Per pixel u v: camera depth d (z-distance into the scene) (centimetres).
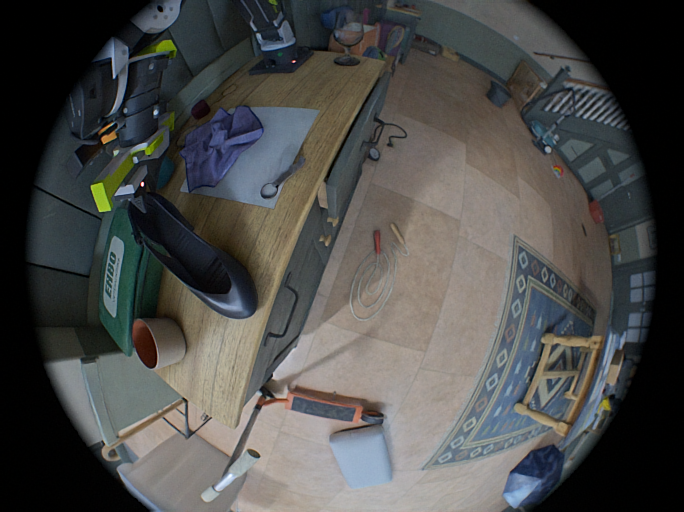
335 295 106.4
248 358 25.8
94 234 17.0
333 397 93.4
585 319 101.3
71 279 10.5
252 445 86.4
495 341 101.7
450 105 136.1
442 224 114.3
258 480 77.0
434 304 106.3
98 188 6.6
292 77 35.9
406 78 141.3
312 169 30.9
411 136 125.4
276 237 28.9
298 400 88.2
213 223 29.1
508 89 164.1
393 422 93.3
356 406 88.9
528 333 101.9
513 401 91.2
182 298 26.9
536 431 77.5
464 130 130.3
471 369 99.1
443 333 103.5
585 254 116.8
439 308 105.9
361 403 95.9
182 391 23.7
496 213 117.3
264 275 27.9
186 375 24.4
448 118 131.9
